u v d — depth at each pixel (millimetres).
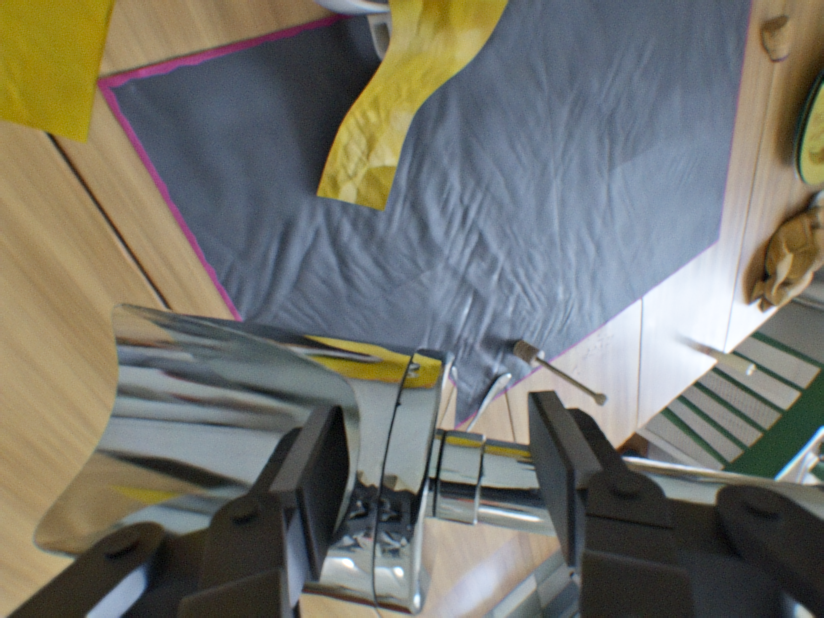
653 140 476
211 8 239
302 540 88
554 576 2719
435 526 129
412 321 393
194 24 238
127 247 270
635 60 419
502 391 499
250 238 294
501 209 399
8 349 248
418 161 338
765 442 967
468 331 435
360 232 334
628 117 443
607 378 616
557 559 2648
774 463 920
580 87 395
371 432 103
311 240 316
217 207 276
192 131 255
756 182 634
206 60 246
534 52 356
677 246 583
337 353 121
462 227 383
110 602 65
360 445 102
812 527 65
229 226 284
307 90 279
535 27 348
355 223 329
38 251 239
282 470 93
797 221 717
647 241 542
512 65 350
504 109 361
